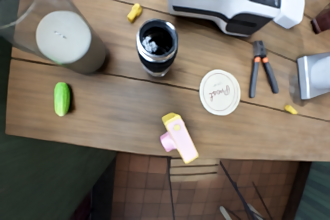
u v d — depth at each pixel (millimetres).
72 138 141
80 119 141
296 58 194
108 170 880
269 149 199
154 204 972
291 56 191
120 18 139
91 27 94
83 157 393
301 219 1137
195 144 170
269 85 187
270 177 1194
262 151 196
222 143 178
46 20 87
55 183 266
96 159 509
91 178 474
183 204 1022
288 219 1245
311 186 1120
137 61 147
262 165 1153
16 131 128
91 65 116
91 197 869
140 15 143
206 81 162
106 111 146
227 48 167
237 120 180
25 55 123
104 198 892
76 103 139
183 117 164
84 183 416
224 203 1107
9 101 124
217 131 175
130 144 154
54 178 262
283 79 192
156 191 964
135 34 144
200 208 1060
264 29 177
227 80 168
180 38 154
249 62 176
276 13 117
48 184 244
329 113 225
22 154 181
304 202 1146
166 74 155
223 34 164
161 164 949
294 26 188
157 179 955
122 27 140
